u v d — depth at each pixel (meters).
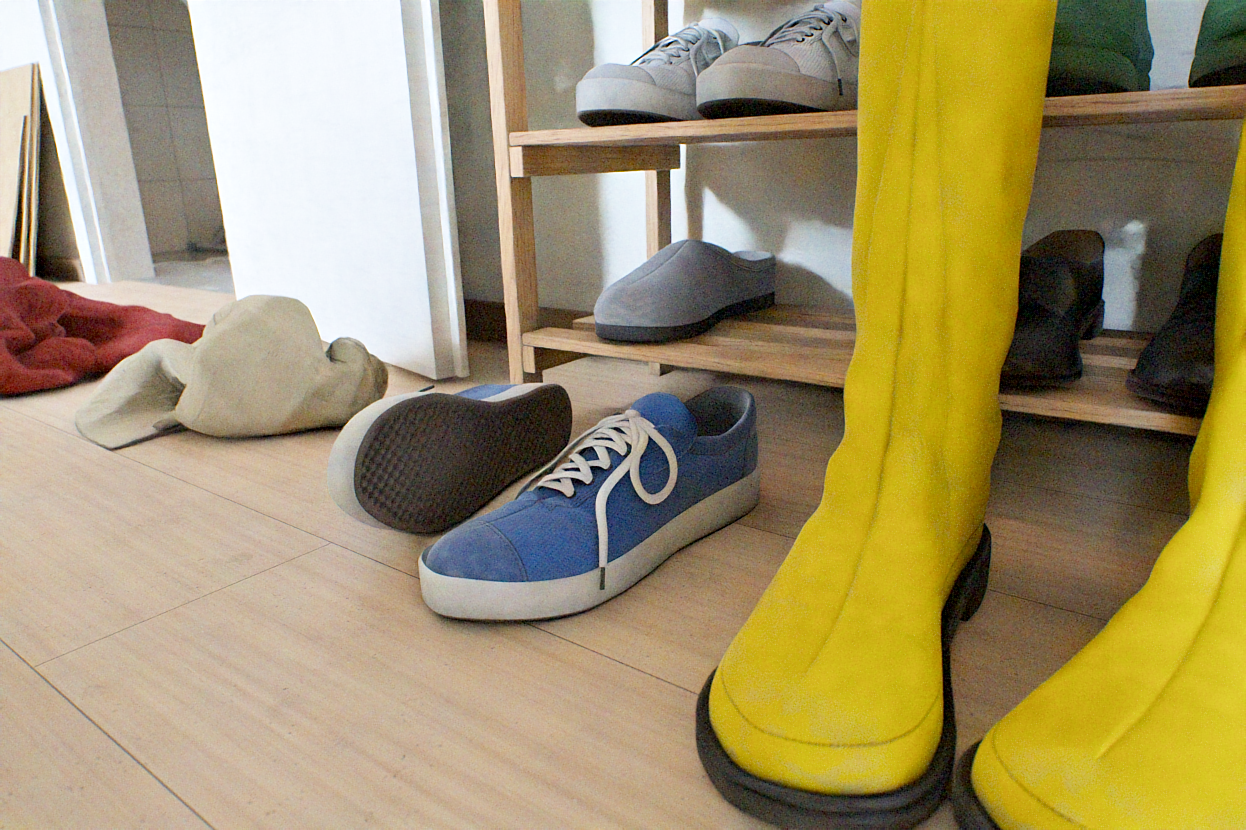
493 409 0.674
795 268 0.975
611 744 0.390
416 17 0.933
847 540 0.410
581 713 0.412
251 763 0.385
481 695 0.429
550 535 0.499
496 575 0.477
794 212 0.958
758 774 0.327
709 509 0.593
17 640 0.495
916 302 0.405
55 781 0.378
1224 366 0.368
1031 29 0.382
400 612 0.512
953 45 0.374
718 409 0.663
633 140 0.722
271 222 1.378
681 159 1.032
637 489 0.531
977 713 0.403
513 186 0.796
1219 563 0.343
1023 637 0.464
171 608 0.526
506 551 0.484
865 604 0.384
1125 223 0.764
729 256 0.851
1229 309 0.363
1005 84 0.380
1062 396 0.561
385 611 0.514
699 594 0.522
